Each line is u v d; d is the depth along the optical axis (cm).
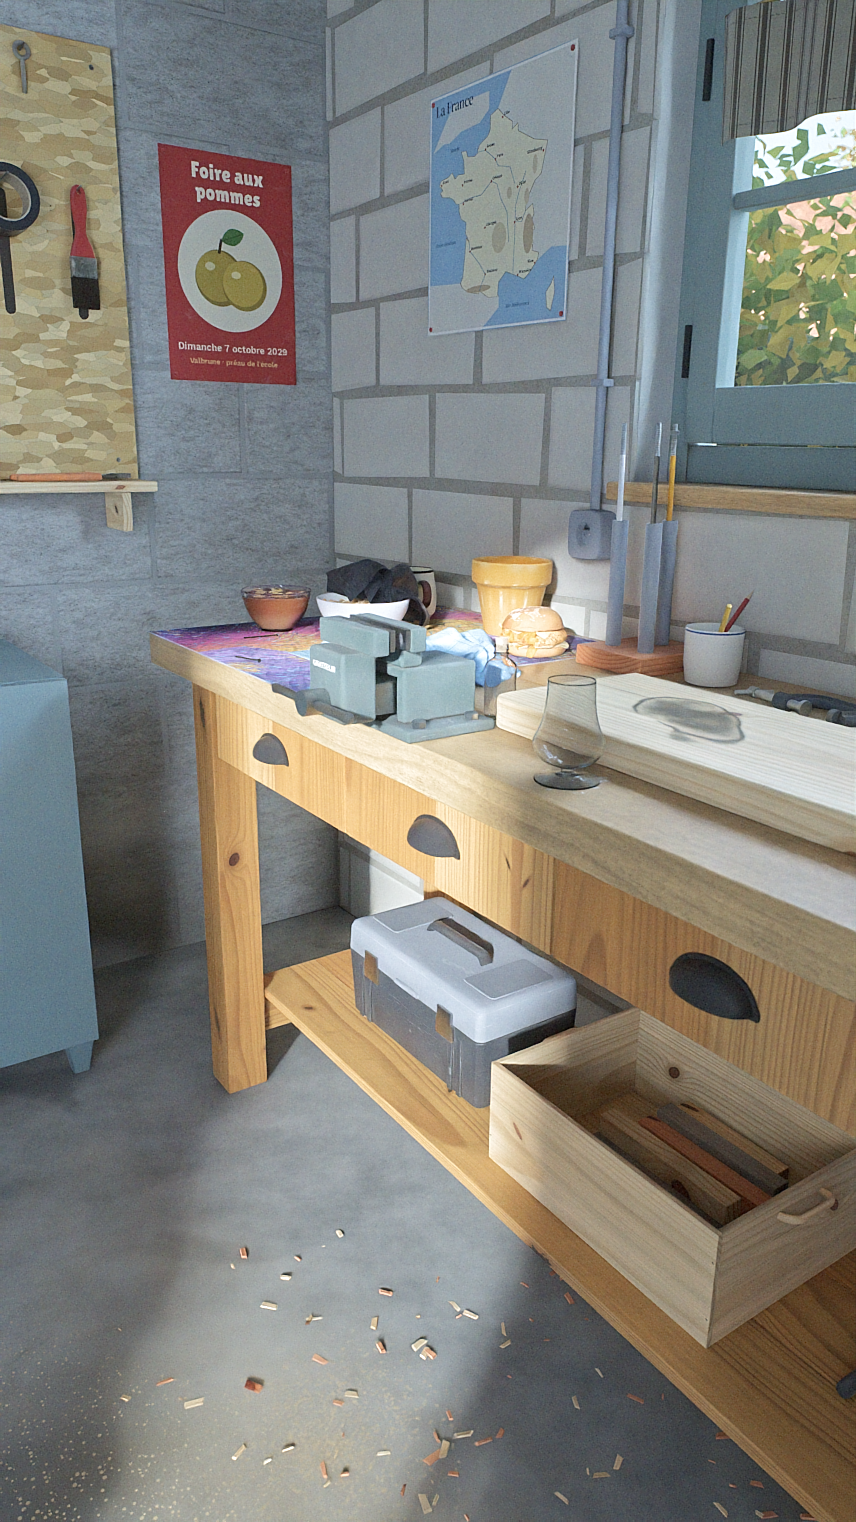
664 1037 164.6
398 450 230.4
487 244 195.2
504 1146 153.0
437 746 120.3
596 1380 143.5
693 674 152.1
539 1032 170.4
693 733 113.1
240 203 226.5
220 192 223.6
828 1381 120.3
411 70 206.6
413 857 134.5
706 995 92.8
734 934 85.6
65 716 188.0
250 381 237.4
